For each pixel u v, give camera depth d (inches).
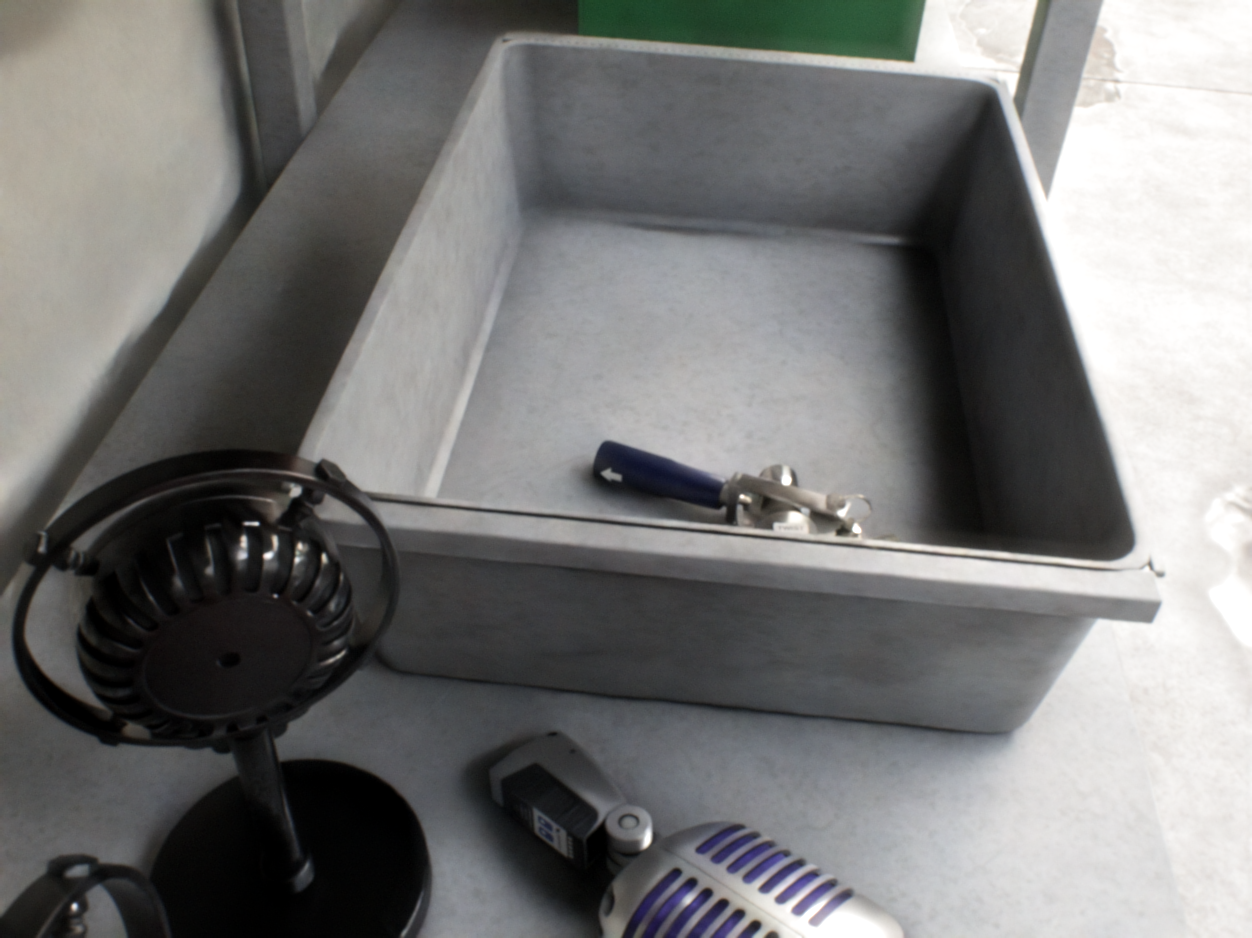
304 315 32.14
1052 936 19.64
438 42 46.22
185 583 13.84
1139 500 20.10
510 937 19.31
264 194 43.37
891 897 20.09
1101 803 21.61
